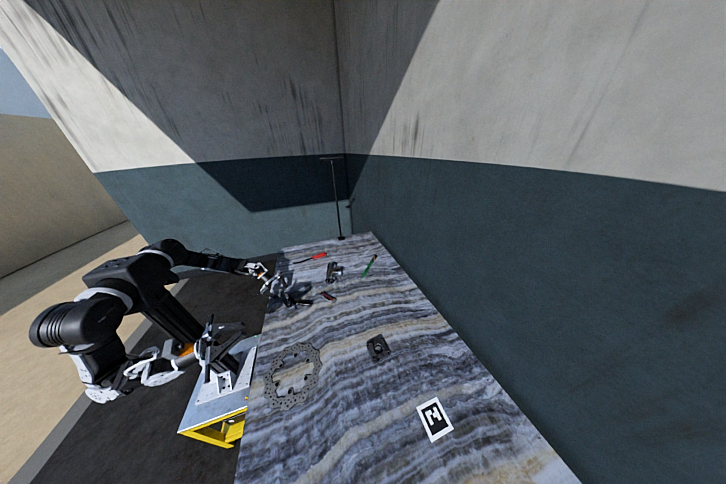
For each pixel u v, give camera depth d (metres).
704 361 0.218
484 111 0.461
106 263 0.433
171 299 0.557
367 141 1.325
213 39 1.269
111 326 0.366
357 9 1.021
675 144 0.213
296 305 0.858
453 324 0.777
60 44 0.995
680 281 0.230
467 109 0.506
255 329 1.498
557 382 0.415
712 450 0.217
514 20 0.348
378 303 0.856
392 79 0.838
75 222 3.253
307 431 0.461
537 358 0.454
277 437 0.450
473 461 0.401
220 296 1.855
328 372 0.592
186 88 1.352
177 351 0.357
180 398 1.053
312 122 1.805
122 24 1.062
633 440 0.296
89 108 1.193
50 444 0.827
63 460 0.780
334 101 1.779
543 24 0.308
